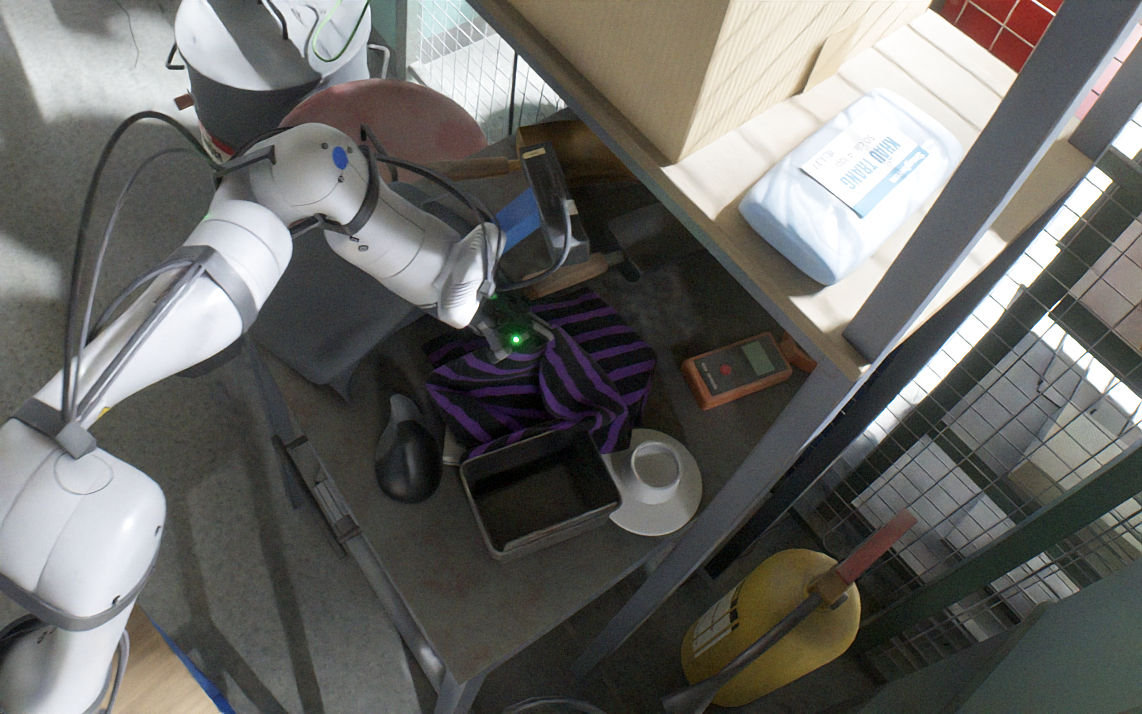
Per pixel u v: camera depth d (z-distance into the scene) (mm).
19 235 2131
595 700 1449
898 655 1485
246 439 1797
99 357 541
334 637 1522
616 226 1171
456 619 850
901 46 828
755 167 723
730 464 971
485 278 758
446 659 821
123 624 490
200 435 1798
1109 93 696
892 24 826
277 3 1911
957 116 765
